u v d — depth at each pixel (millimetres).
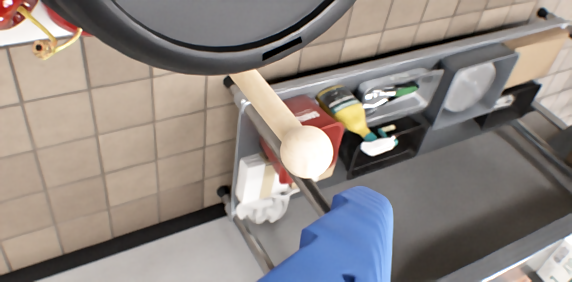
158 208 1760
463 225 1997
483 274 1066
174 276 1674
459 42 1806
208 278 1685
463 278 1053
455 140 2238
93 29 71
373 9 1630
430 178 2160
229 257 1752
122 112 1410
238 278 1699
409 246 1889
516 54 1816
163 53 78
